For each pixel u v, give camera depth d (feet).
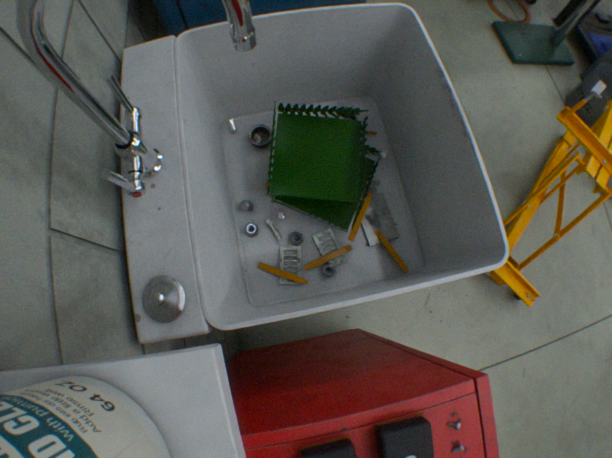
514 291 3.981
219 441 0.593
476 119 4.788
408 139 2.369
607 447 3.817
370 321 4.229
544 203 4.550
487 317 4.237
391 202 2.633
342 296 1.835
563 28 4.581
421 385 1.249
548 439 3.891
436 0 5.286
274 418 1.245
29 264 0.888
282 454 1.094
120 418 0.503
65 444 0.355
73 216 1.191
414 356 1.781
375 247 2.566
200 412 0.604
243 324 1.466
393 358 1.868
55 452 0.330
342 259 2.522
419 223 2.489
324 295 2.347
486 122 4.783
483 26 5.195
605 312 4.236
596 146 2.991
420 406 1.127
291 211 2.612
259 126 2.650
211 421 0.601
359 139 2.355
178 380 0.614
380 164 2.691
